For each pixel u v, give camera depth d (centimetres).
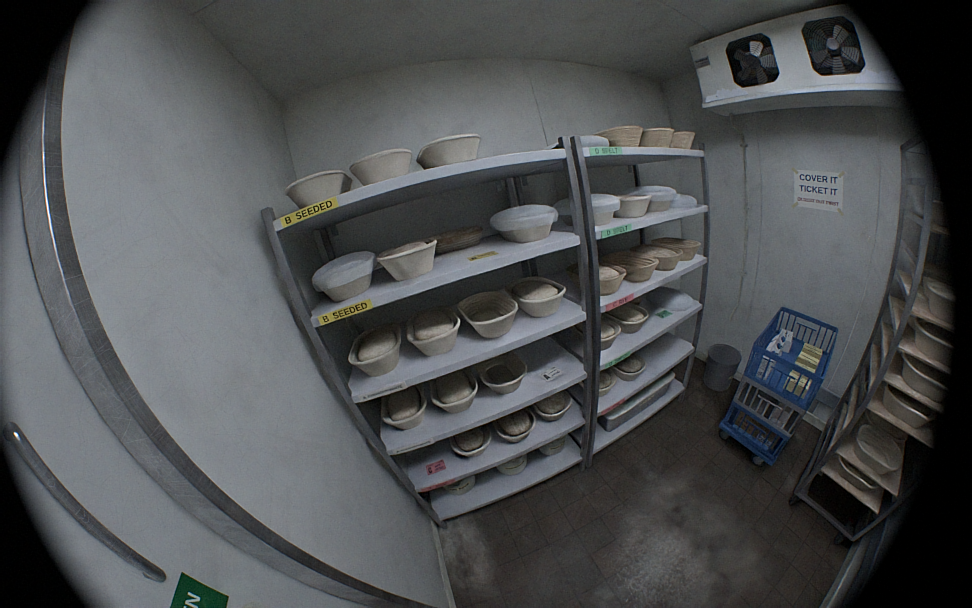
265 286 54.4
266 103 63.4
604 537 86.6
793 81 29.2
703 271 106.3
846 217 40.1
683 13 43.0
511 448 105.3
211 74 30.3
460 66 91.2
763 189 85.4
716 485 81.9
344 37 54.6
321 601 30.3
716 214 124.8
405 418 88.7
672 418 133.9
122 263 15.3
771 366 68.7
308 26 42.6
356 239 106.2
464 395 93.7
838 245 48.6
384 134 94.7
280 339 55.3
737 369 133.1
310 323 62.9
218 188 38.7
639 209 85.3
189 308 27.8
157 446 14.8
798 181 61.8
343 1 38.2
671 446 116.8
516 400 94.1
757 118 69.1
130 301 16.3
